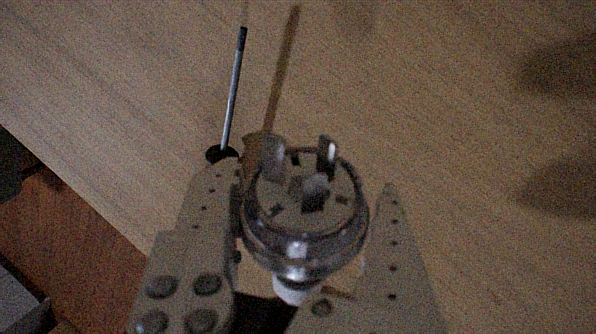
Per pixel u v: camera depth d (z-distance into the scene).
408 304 0.108
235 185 0.155
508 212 0.191
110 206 0.367
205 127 0.265
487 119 0.178
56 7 0.284
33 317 3.116
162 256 0.111
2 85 0.366
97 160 0.344
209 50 0.236
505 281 0.208
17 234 2.881
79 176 0.370
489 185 0.190
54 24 0.293
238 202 0.159
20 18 0.310
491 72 0.169
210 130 0.263
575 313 0.197
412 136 0.198
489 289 0.214
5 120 0.391
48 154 0.380
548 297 0.200
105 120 0.314
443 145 0.192
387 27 0.181
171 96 0.267
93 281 2.606
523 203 0.186
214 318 0.095
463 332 0.235
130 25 0.257
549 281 0.196
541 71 0.160
